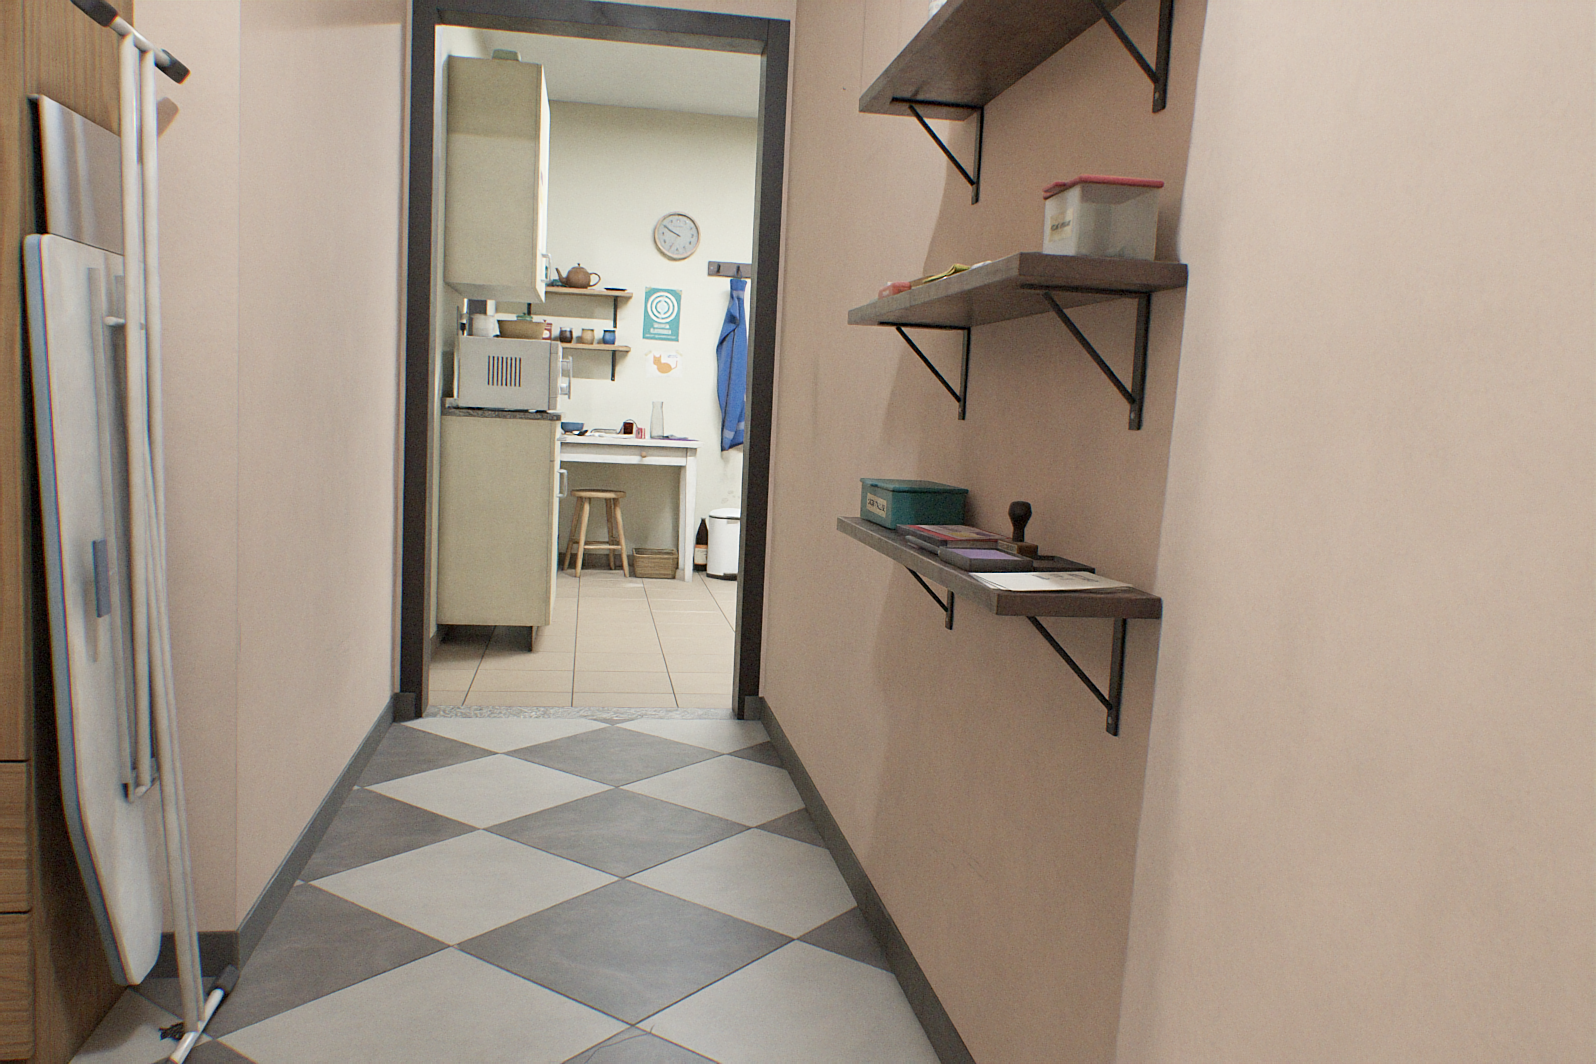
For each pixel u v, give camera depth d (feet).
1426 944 2.740
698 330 23.850
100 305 5.498
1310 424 3.245
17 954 5.357
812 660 10.159
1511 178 2.560
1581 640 2.341
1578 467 2.362
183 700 6.589
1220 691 3.658
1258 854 3.426
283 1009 6.428
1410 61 2.891
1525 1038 2.447
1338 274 3.144
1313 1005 3.149
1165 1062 3.921
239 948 6.762
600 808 9.825
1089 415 4.684
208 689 6.603
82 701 5.306
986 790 5.725
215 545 6.533
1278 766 3.342
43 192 5.257
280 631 7.534
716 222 23.692
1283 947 3.291
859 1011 6.708
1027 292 4.348
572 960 7.148
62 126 5.270
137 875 5.889
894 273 7.806
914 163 7.400
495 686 13.743
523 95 14.990
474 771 10.623
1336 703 3.094
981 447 5.961
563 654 15.628
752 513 12.591
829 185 10.092
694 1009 6.642
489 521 15.449
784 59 12.174
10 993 5.370
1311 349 3.252
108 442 5.559
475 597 15.518
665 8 11.949
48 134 5.130
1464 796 2.637
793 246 11.829
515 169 15.064
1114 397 4.465
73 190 5.368
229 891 6.729
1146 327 4.201
